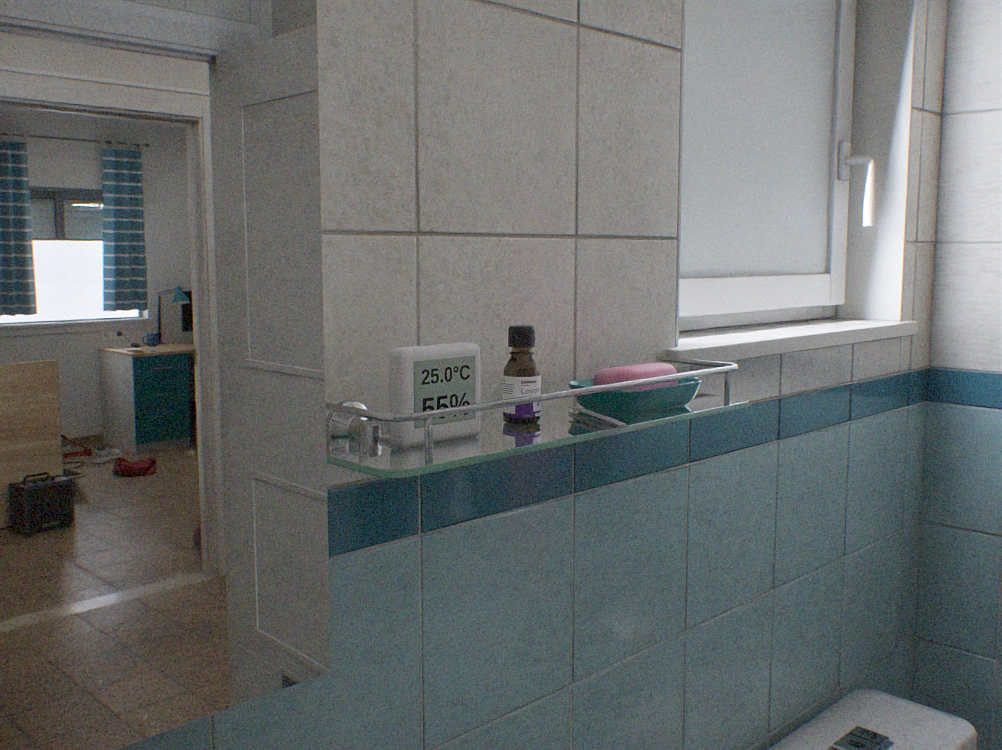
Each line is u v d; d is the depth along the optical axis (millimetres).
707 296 1270
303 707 776
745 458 1218
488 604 915
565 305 957
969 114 1522
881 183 1509
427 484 848
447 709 888
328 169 750
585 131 956
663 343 1076
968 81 1519
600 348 999
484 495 899
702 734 1200
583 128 953
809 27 1414
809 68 1423
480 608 908
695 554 1156
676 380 923
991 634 1562
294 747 773
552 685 990
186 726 704
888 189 1502
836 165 1486
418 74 805
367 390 794
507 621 935
